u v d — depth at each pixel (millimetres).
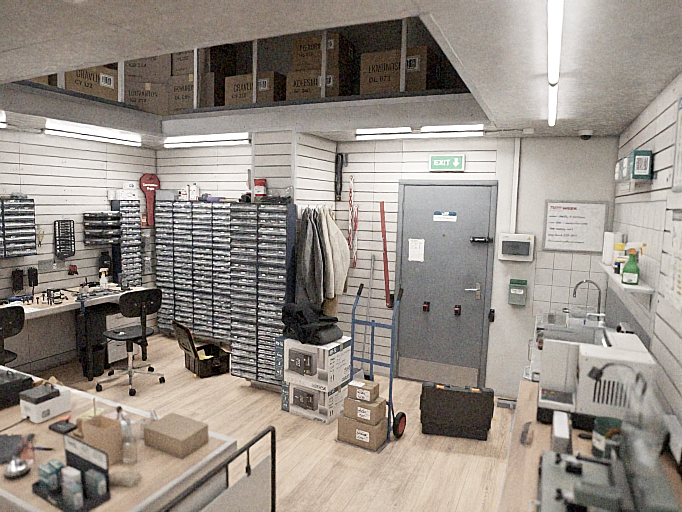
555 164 4001
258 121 4187
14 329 3525
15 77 2343
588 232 3935
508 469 1583
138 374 4697
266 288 4149
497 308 4321
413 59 3773
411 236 4604
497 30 1610
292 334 3877
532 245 4085
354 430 3417
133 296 4115
